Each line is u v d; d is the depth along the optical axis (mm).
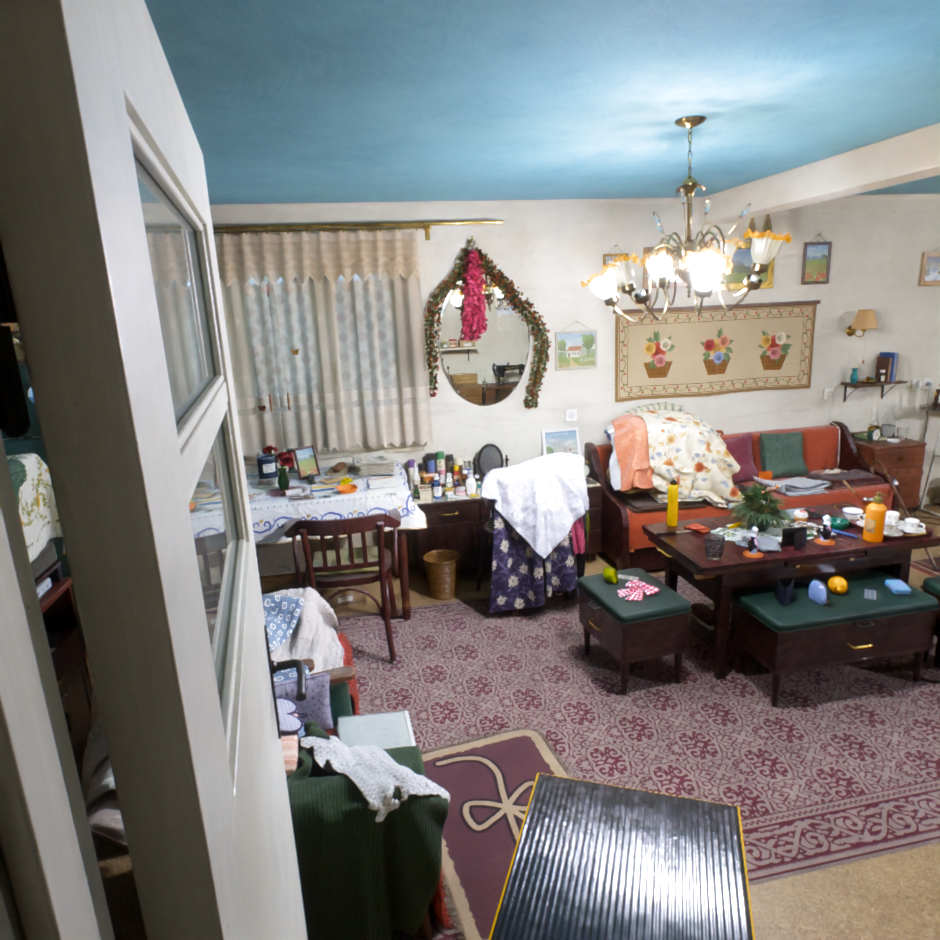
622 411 4649
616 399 4601
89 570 321
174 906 375
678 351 4621
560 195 4034
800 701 2847
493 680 3112
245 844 547
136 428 316
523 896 1254
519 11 1475
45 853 264
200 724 397
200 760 382
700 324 4603
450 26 1538
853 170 3095
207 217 1005
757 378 4788
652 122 2456
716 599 2956
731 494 4103
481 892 1982
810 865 2032
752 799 2308
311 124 2282
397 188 3557
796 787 2354
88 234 290
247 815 587
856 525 3197
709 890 1249
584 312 4427
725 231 4491
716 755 2536
